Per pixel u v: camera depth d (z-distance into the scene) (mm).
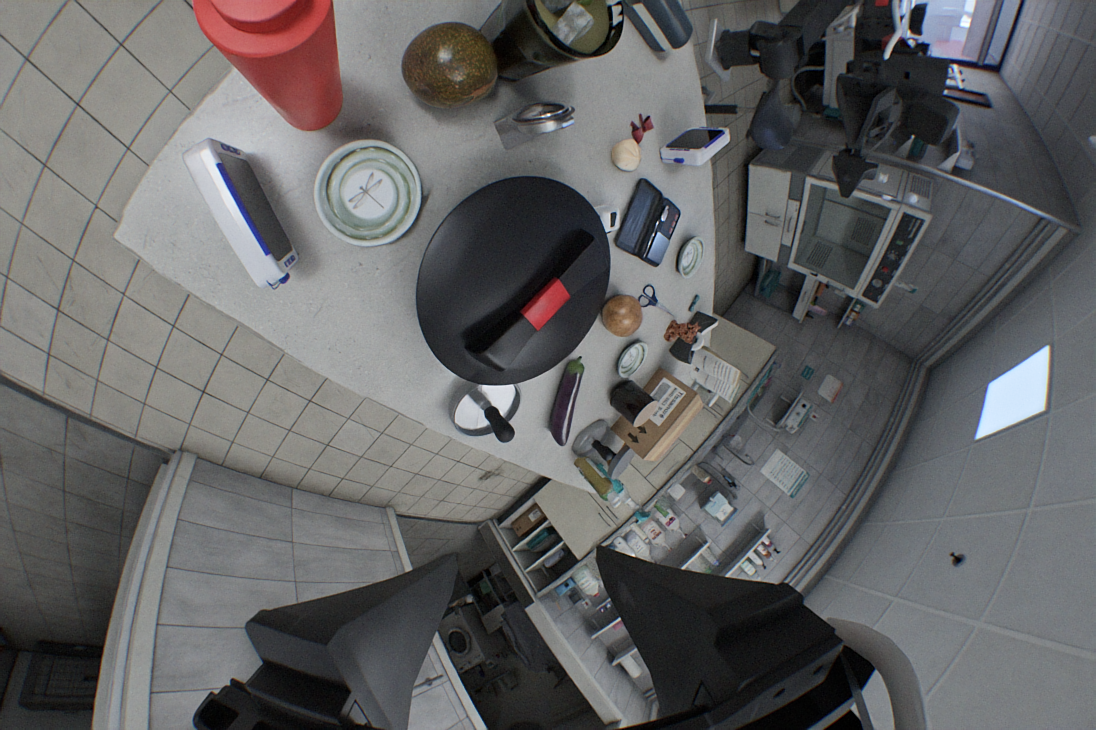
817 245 1870
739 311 2967
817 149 1302
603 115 266
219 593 479
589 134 275
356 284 243
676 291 589
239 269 165
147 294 406
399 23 118
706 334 854
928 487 872
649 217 409
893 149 870
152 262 108
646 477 2123
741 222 2119
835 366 2103
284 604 654
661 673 54
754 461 2196
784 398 2278
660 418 715
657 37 199
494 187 231
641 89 260
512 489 2421
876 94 94
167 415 581
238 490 822
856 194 1028
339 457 1207
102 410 377
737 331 2304
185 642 283
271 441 937
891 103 88
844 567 1236
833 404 1983
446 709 730
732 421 2373
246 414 814
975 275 716
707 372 810
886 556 902
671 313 624
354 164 174
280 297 203
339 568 997
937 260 966
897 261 1038
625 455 775
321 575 891
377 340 290
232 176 98
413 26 125
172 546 433
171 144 77
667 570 71
